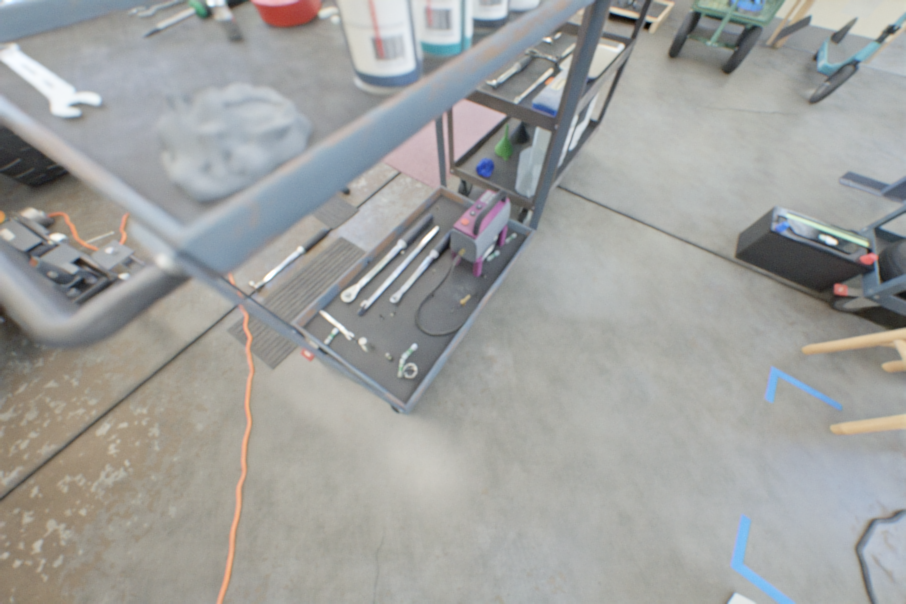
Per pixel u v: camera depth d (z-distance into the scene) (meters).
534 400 0.924
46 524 0.733
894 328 1.100
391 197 1.364
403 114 0.229
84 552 0.709
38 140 0.184
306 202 0.195
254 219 0.171
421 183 1.419
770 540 0.765
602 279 1.168
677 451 0.864
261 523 0.748
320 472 0.808
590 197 1.410
